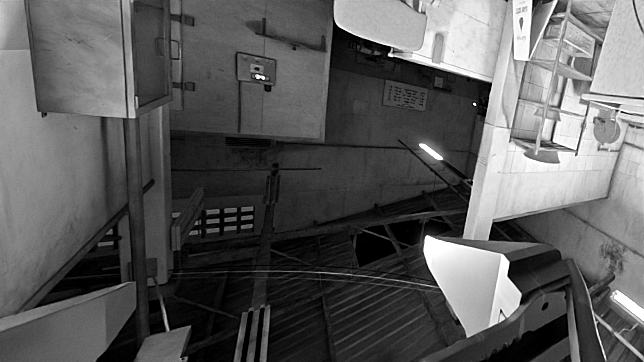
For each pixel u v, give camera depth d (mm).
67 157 1184
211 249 2996
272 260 4702
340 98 5400
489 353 77
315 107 3565
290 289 4175
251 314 2109
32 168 1022
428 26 1885
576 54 2652
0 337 51
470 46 2158
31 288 1044
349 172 5899
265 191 3880
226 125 3041
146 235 2007
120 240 1929
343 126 5573
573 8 2256
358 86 5562
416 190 7180
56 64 1029
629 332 3939
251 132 3201
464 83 7296
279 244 5089
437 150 7243
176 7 2550
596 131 3524
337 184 5798
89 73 1082
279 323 3680
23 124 978
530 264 100
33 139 1020
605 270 4554
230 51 2909
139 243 1542
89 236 1346
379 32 1622
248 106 3122
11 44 921
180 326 3515
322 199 5677
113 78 1123
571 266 106
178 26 2588
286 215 5313
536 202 3143
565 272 102
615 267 4421
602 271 4596
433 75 6229
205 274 4343
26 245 1014
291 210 5347
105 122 1420
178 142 4097
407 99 6327
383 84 5885
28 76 987
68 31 1028
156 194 1986
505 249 103
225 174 4551
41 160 1058
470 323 108
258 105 3178
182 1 2605
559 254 111
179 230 2179
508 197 2761
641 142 4172
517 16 2061
